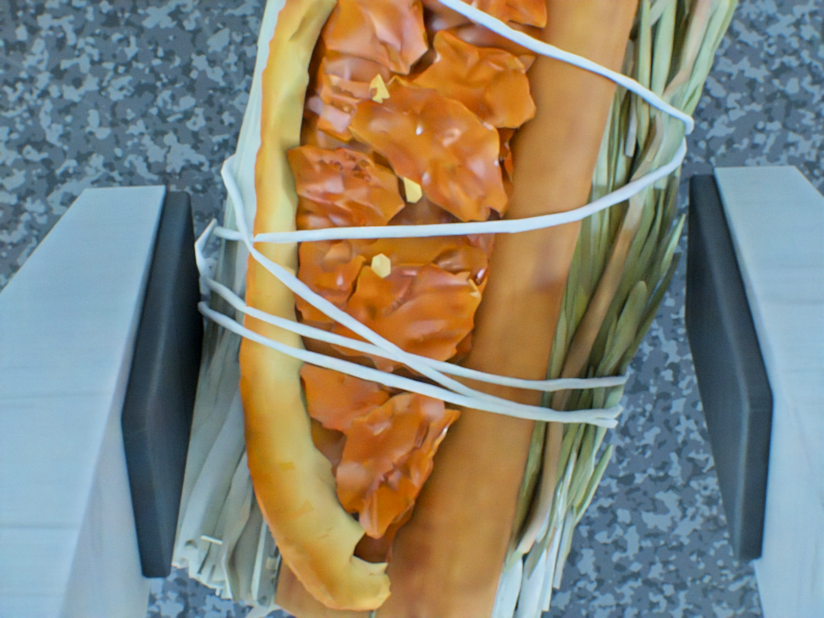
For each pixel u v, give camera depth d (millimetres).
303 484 148
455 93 145
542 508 157
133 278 151
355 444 148
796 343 139
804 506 127
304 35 148
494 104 145
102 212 162
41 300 149
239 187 166
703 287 159
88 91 184
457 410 149
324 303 146
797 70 187
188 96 184
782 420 135
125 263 154
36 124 184
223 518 160
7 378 139
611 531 191
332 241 149
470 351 148
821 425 129
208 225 186
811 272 148
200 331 170
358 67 148
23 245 185
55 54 183
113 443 136
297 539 149
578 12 145
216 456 161
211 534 160
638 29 154
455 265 147
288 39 148
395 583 151
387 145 145
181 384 157
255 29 184
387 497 148
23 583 117
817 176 188
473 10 143
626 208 156
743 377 140
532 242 147
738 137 187
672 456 190
